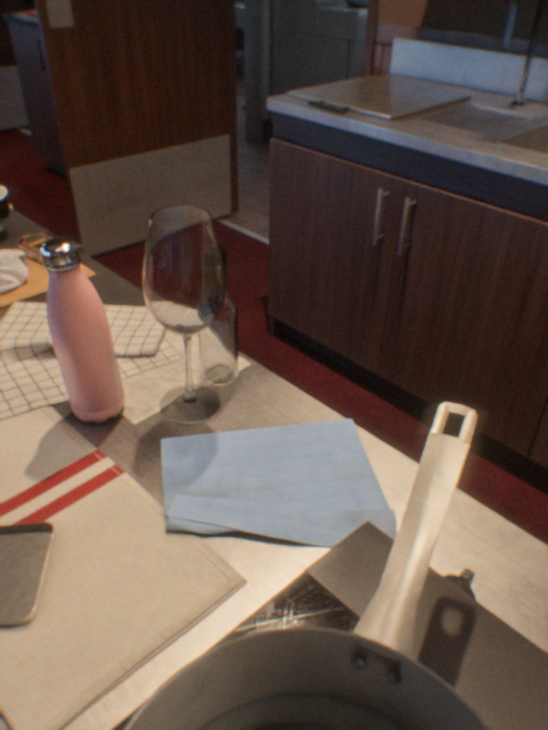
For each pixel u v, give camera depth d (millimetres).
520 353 1695
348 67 4024
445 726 307
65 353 629
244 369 780
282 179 2106
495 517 590
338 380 2284
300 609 440
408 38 2257
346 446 666
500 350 1738
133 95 2836
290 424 696
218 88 3114
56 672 460
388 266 1915
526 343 1670
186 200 3282
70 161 2778
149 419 699
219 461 645
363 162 1854
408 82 2216
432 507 375
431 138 1639
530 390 1717
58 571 532
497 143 1612
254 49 4395
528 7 1930
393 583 341
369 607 329
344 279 2075
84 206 2915
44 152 3983
